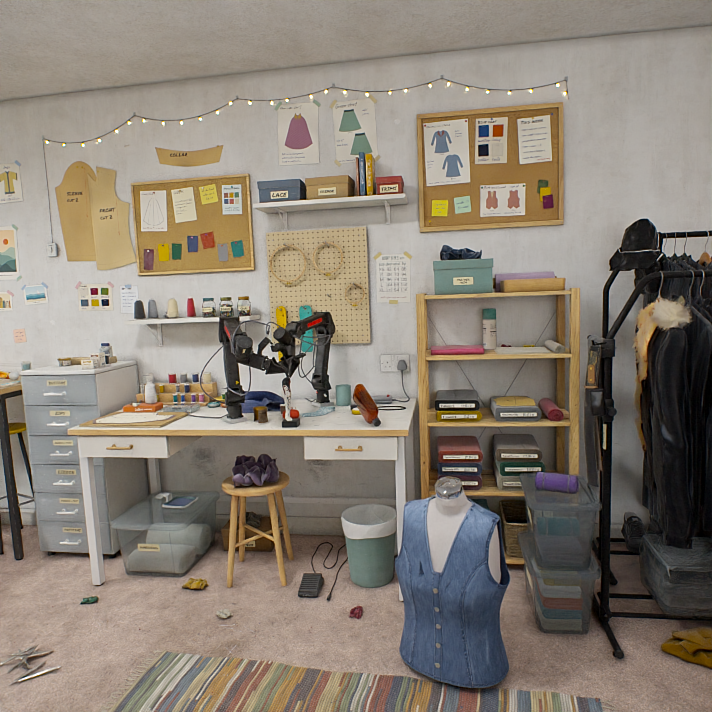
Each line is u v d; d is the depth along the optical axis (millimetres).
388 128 2711
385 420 2362
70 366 2874
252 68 2732
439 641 1796
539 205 2636
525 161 2619
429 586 1779
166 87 2858
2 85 2795
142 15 2176
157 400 2890
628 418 2698
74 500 2772
